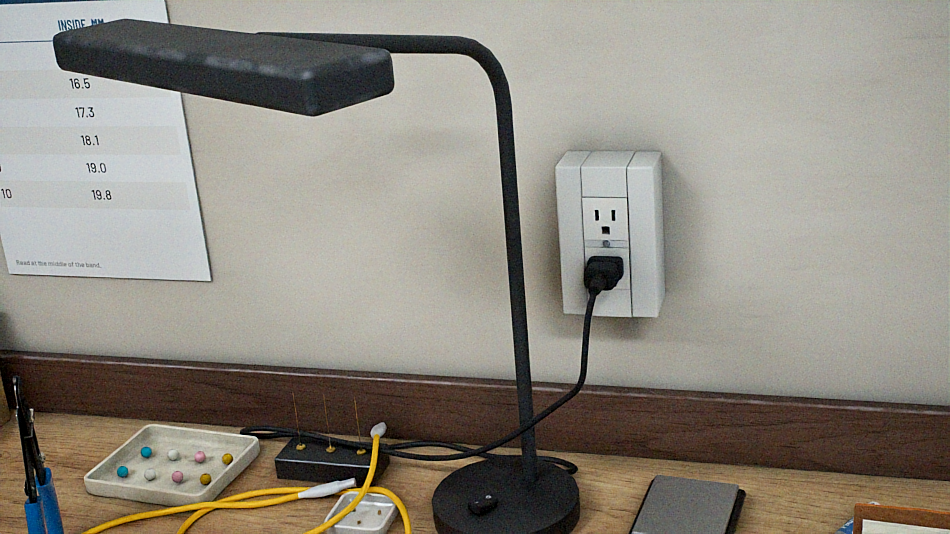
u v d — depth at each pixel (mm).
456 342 1044
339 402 1083
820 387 963
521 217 985
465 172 984
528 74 940
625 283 930
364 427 1085
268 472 1045
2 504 1032
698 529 878
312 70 576
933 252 899
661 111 920
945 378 931
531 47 931
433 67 960
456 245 1010
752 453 984
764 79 890
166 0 1006
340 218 1033
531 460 955
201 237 1076
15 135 1095
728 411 977
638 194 902
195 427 1134
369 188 1015
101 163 1079
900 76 862
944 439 933
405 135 988
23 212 1123
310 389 1087
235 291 1091
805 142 897
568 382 1026
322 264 1054
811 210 914
